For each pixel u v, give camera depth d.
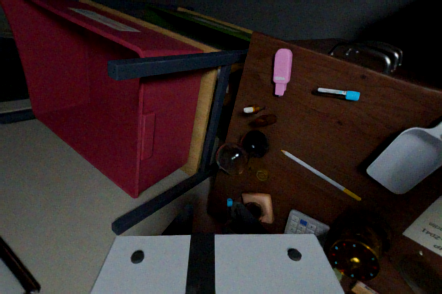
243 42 1.265
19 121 1.118
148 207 0.793
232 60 0.763
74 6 0.879
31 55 0.971
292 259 0.127
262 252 0.131
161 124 0.746
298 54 0.546
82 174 0.934
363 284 0.626
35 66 0.996
